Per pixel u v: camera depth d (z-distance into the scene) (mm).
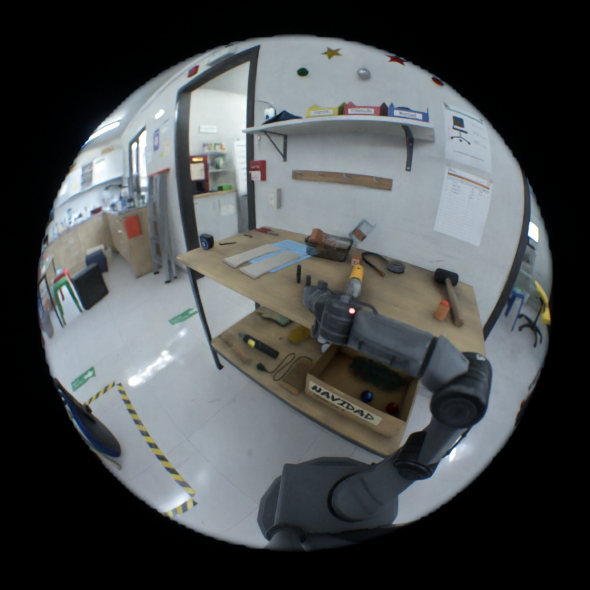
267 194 1118
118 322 1563
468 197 585
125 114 1461
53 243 1726
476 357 213
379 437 705
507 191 447
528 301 2001
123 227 1912
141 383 1091
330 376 984
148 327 1556
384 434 703
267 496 510
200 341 1480
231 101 2213
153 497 467
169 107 1309
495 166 435
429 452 243
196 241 2093
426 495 537
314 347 1157
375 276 722
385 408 818
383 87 539
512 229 499
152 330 1530
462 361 208
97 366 1103
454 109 411
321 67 604
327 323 328
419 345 235
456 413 190
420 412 1002
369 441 695
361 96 619
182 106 1259
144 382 1102
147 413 923
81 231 2318
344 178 855
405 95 511
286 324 1299
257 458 818
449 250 729
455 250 711
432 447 236
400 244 856
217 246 943
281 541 121
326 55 536
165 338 1470
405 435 893
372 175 790
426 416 972
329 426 771
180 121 1346
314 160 907
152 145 1757
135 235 2041
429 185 667
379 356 262
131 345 1356
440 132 525
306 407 844
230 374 1253
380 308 558
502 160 388
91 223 2462
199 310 1013
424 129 455
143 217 2092
